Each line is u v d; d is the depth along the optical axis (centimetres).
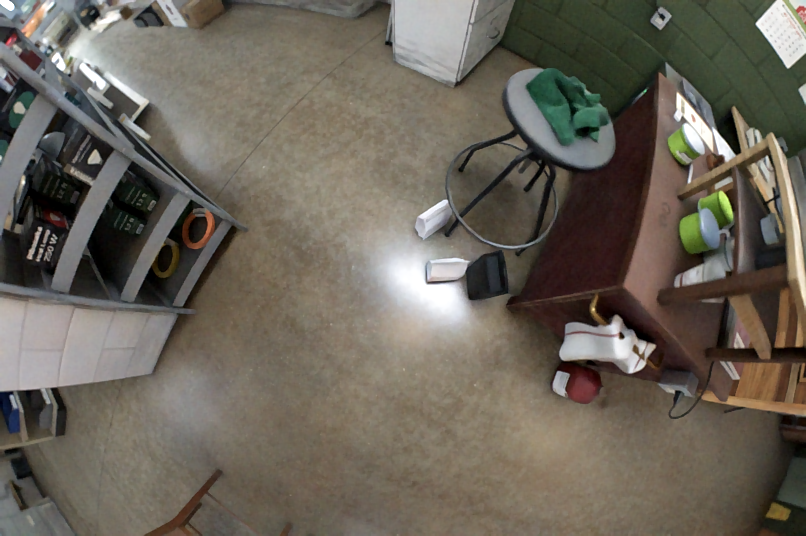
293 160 124.3
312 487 98.8
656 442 100.0
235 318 111.3
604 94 123.9
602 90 122.5
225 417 103.3
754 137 47.8
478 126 128.6
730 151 51.9
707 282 29.5
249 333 110.4
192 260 103.2
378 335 111.2
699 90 70.9
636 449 100.1
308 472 100.2
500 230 119.1
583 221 80.5
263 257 116.1
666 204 45.7
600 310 59.3
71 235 39.5
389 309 113.0
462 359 109.8
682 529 81.7
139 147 81.1
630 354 50.3
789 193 12.7
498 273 87.5
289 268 115.4
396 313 112.8
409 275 115.4
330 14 147.0
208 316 111.2
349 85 132.8
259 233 118.0
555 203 99.5
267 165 123.9
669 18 52.3
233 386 106.1
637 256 43.6
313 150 125.2
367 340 110.8
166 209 71.0
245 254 116.3
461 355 110.1
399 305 113.3
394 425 104.9
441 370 109.0
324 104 130.4
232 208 120.1
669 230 44.8
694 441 97.8
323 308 112.7
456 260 101.4
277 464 100.3
